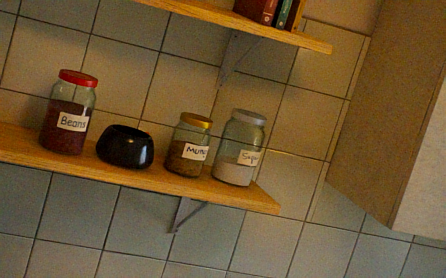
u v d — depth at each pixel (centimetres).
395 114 193.7
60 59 188.1
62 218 197.6
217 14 172.5
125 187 200.2
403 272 229.3
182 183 182.1
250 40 199.8
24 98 188.0
